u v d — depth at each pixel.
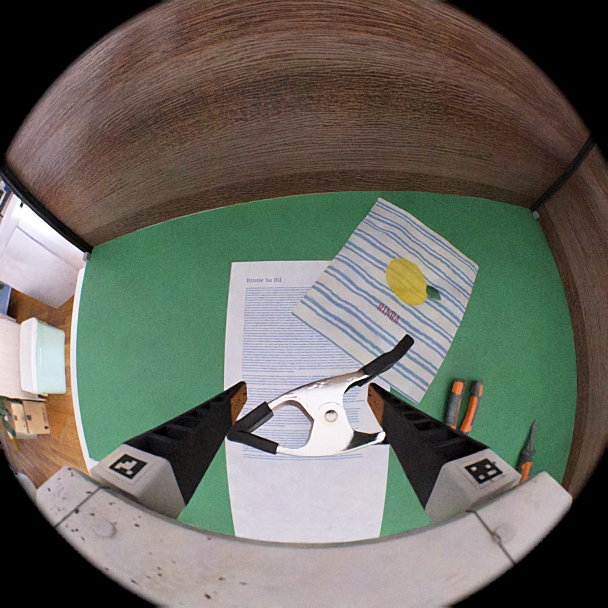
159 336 0.356
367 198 0.431
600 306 0.220
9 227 0.395
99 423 0.303
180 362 0.345
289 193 0.424
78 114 0.116
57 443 0.890
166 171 0.303
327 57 0.166
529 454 0.256
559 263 0.387
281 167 0.356
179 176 0.323
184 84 0.168
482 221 0.426
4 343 0.593
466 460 0.054
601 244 0.187
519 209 0.450
